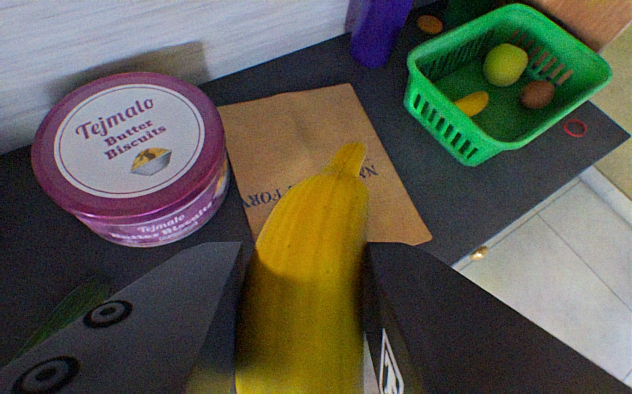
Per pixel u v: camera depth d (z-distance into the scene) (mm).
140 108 388
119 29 396
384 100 554
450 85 581
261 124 501
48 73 392
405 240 434
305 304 78
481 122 550
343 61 585
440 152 518
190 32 449
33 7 335
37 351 57
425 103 555
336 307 80
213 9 441
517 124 557
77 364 54
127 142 366
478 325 63
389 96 560
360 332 84
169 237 398
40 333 319
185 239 414
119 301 69
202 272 80
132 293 72
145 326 62
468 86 585
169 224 372
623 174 1478
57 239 397
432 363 54
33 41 358
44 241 395
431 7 683
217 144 377
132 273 389
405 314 66
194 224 406
